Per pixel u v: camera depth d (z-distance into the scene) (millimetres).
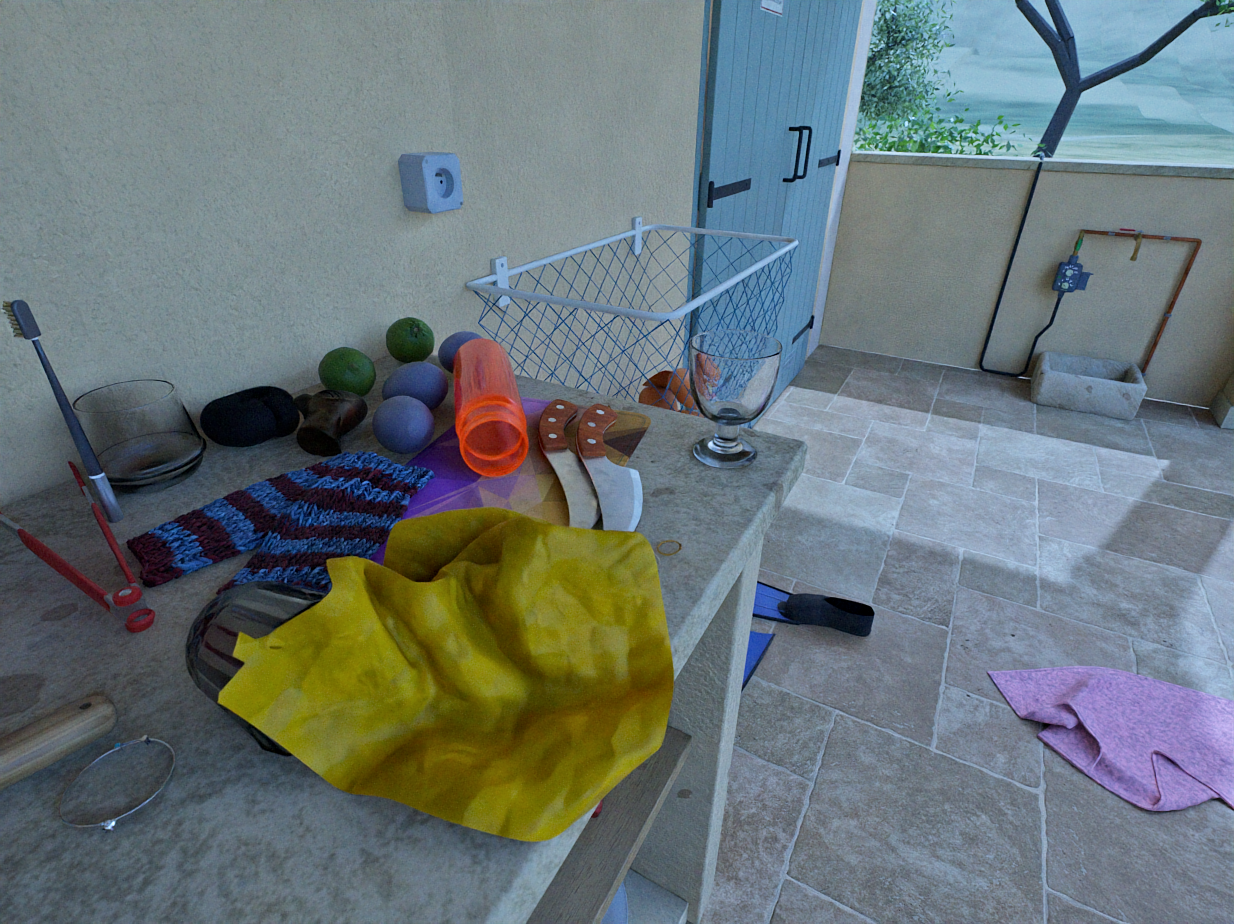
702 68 1576
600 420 699
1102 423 2839
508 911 300
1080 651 1657
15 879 305
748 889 1149
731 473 642
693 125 1614
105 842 320
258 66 682
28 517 564
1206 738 1429
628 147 1369
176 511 574
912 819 1264
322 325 825
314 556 501
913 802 1295
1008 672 1588
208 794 342
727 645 780
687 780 934
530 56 1039
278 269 755
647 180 1477
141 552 507
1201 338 2891
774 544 2043
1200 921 1114
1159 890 1157
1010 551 2023
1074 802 1299
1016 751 1400
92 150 577
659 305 1699
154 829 326
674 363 1887
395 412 628
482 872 309
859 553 2006
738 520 570
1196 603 1821
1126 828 1254
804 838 1230
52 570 502
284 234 751
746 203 2009
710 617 504
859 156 3219
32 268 561
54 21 535
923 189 3160
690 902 1073
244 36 663
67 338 595
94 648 432
